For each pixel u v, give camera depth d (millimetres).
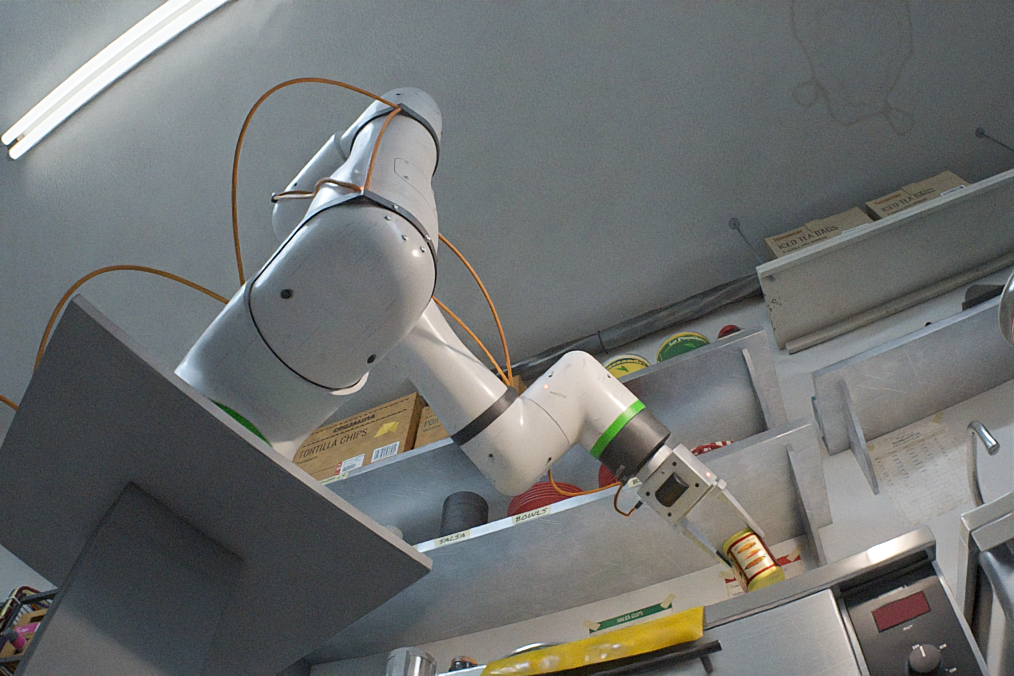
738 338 1598
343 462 1949
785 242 1962
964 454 1347
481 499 1633
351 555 466
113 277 2371
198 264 2335
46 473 449
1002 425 1345
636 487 1361
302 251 531
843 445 1542
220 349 565
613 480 1454
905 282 1828
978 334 1373
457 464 1813
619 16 1878
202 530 464
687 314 2243
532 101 2023
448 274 2322
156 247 2306
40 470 448
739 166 2086
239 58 1971
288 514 450
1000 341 1378
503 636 1569
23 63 1952
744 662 646
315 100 2040
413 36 1934
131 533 418
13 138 2013
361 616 501
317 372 558
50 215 2248
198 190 2196
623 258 2266
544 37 1922
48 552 497
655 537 1430
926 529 657
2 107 2031
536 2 1870
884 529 1318
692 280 2292
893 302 1850
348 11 1898
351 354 553
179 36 1931
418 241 554
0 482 460
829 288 1854
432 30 1924
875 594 656
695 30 1882
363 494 1883
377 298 522
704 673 657
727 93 1972
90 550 385
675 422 1719
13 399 2699
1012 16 1721
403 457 1817
